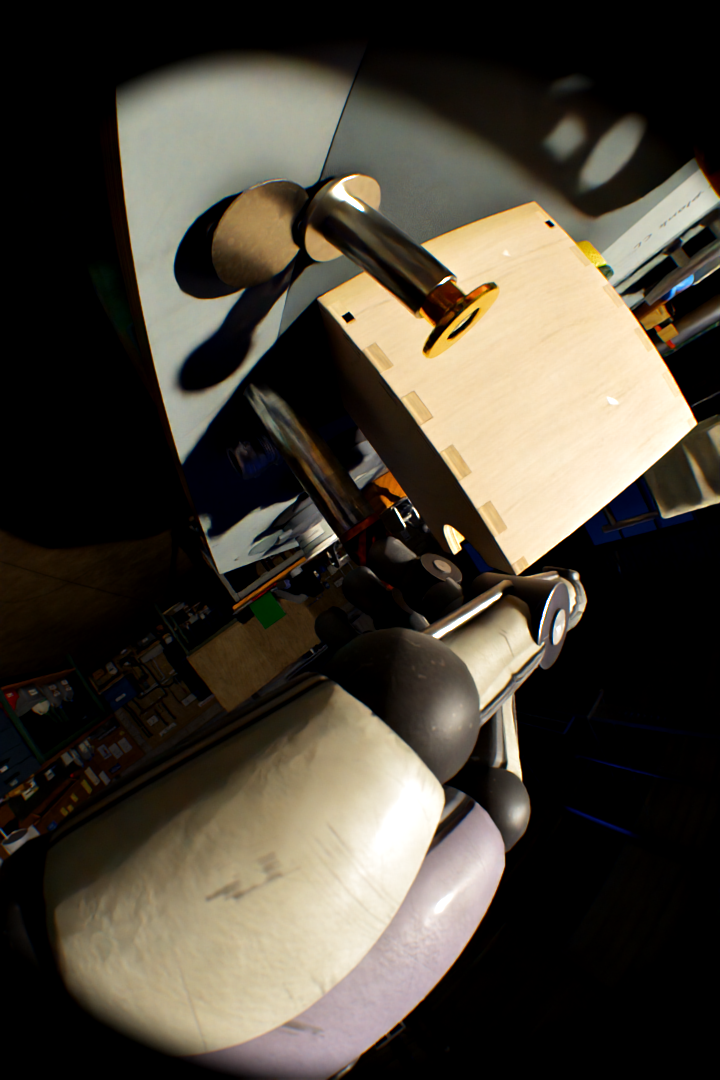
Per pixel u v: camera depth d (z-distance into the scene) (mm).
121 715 5512
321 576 7622
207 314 82
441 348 83
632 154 71
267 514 384
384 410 133
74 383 721
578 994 1484
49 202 287
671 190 107
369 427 189
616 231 149
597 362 103
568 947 2006
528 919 2616
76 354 647
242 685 4205
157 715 5745
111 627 3439
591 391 104
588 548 5391
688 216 153
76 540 1438
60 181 267
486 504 110
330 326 115
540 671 6334
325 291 104
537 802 4039
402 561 83
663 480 671
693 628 3889
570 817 3466
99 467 1137
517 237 98
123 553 2031
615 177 88
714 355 2343
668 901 1723
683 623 4060
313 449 132
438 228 96
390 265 68
